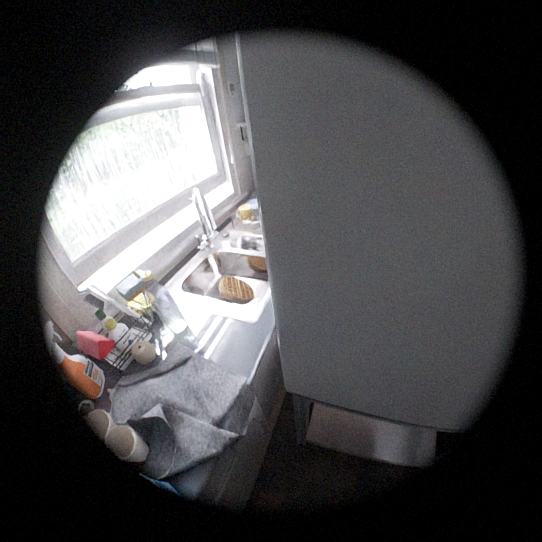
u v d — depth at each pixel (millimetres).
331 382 461
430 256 212
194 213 1269
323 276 277
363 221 214
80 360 531
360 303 285
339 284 277
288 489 990
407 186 179
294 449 1149
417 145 157
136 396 509
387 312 280
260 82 163
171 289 930
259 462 943
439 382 341
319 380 473
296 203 225
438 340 280
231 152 1378
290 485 1005
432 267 218
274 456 1126
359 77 141
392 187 184
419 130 150
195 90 1018
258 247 1274
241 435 498
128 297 644
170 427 458
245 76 163
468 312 236
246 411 561
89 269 712
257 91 169
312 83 153
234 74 1227
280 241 264
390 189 186
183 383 584
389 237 215
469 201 167
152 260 946
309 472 1050
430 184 171
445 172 161
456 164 154
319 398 543
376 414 504
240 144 1456
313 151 188
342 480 1001
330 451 1124
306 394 553
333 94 154
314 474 1040
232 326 758
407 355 322
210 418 506
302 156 194
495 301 213
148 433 468
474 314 234
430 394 373
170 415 502
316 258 262
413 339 295
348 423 1042
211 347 697
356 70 138
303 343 395
